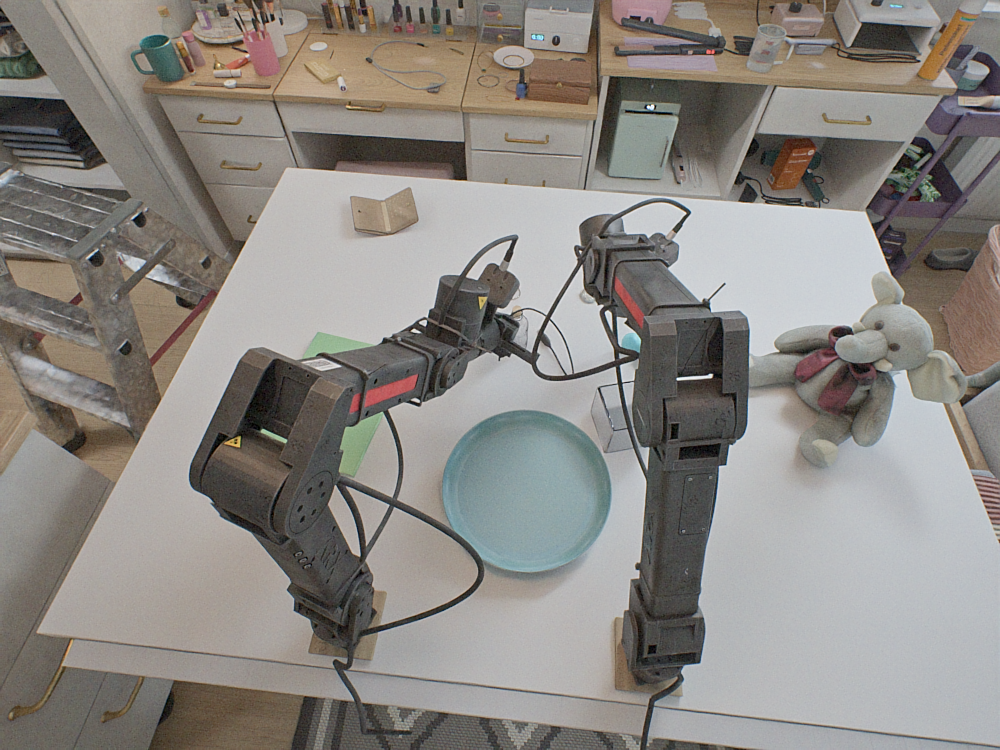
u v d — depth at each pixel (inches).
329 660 26.38
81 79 56.70
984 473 49.48
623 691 25.83
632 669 23.50
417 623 27.36
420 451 32.68
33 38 53.53
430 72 63.99
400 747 51.55
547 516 30.27
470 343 25.26
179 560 28.91
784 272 41.54
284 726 52.53
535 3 65.42
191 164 74.28
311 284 40.12
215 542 29.46
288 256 41.70
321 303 39.10
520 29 68.97
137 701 45.21
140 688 45.46
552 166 66.18
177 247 55.07
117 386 53.94
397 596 28.06
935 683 26.21
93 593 27.92
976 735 25.06
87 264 46.53
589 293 28.79
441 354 23.17
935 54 55.25
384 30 69.60
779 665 26.55
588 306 39.32
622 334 37.92
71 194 51.14
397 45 67.47
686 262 41.98
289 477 14.75
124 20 60.86
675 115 65.55
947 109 66.25
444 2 70.83
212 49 66.23
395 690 25.81
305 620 27.36
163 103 63.44
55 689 36.87
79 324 53.48
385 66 64.60
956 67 65.36
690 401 18.19
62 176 73.00
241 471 14.95
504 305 28.05
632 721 25.26
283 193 45.86
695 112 80.27
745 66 58.16
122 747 43.84
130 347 53.39
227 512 16.00
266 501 14.66
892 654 26.89
